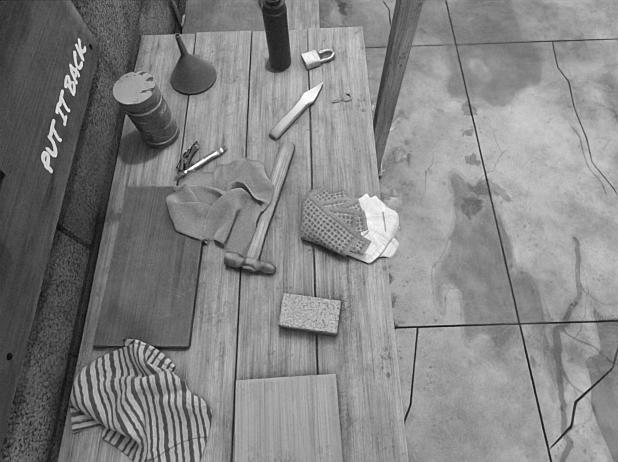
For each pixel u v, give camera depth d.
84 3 0.792
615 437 1.381
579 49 2.085
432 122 1.920
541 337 1.517
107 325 0.736
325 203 0.810
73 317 0.724
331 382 0.690
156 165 0.887
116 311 0.746
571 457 1.360
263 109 0.943
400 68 1.211
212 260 0.797
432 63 2.066
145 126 0.830
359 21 2.196
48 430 0.648
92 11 0.820
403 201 1.755
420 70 2.049
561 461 1.356
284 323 0.716
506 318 1.547
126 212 0.827
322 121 0.926
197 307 0.760
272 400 0.680
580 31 2.135
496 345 1.508
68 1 0.707
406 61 1.186
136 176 0.877
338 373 0.708
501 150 1.850
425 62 2.070
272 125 0.924
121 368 0.716
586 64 2.044
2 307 0.537
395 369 0.709
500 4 2.228
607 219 1.703
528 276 1.611
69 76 0.703
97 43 0.799
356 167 0.875
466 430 1.398
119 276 0.772
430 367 1.482
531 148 1.851
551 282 1.600
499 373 1.469
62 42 0.686
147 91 0.778
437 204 1.746
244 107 0.946
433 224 1.709
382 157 1.666
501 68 2.044
